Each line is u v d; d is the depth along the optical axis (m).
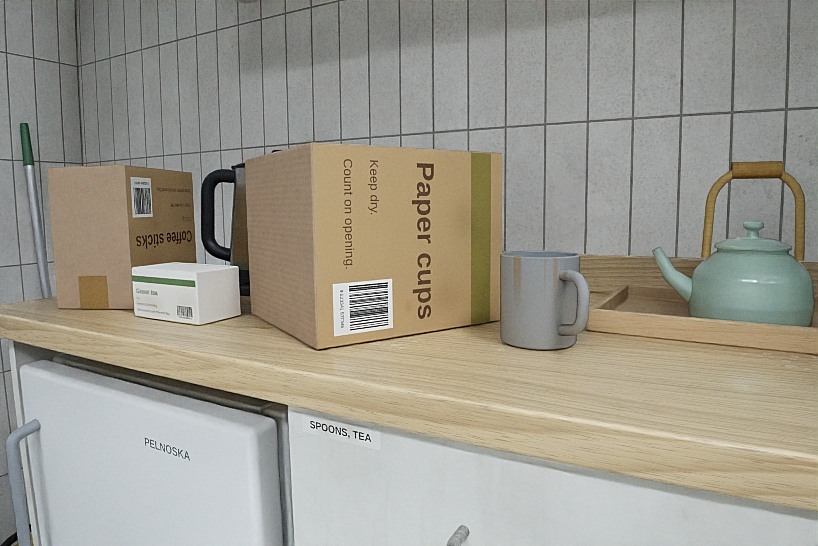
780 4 0.717
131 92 1.381
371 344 0.560
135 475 0.648
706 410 0.368
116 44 1.393
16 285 1.374
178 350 0.549
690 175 0.796
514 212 0.931
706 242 0.620
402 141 1.020
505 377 0.449
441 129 0.980
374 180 0.551
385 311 0.572
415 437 0.447
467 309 0.631
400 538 0.465
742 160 0.761
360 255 0.551
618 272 0.845
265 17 1.146
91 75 1.457
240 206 0.873
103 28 1.413
